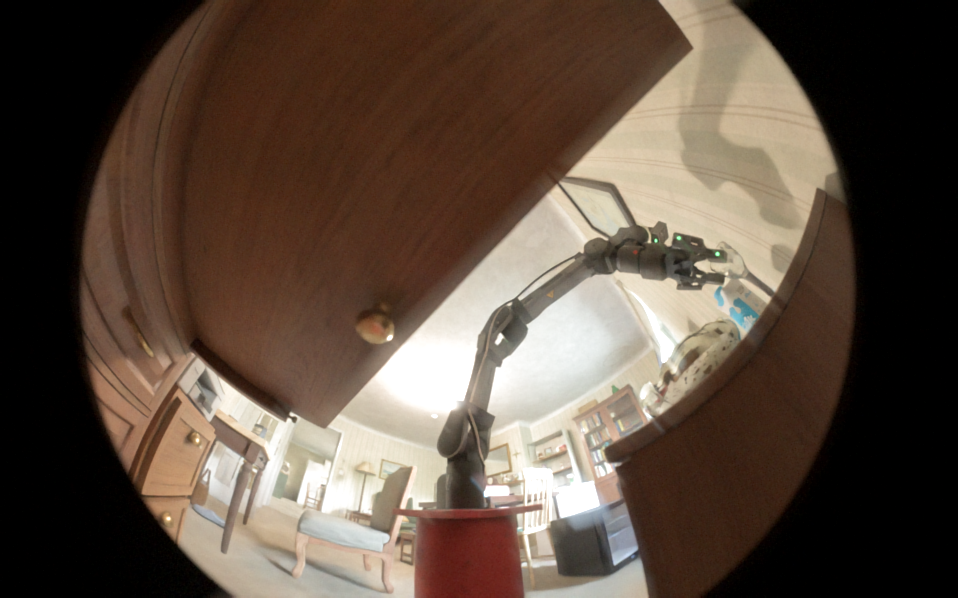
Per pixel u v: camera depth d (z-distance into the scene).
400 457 3.831
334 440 4.695
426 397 3.157
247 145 0.100
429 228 0.153
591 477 2.275
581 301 2.279
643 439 0.127
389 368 2.758
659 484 0.088
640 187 0.486
